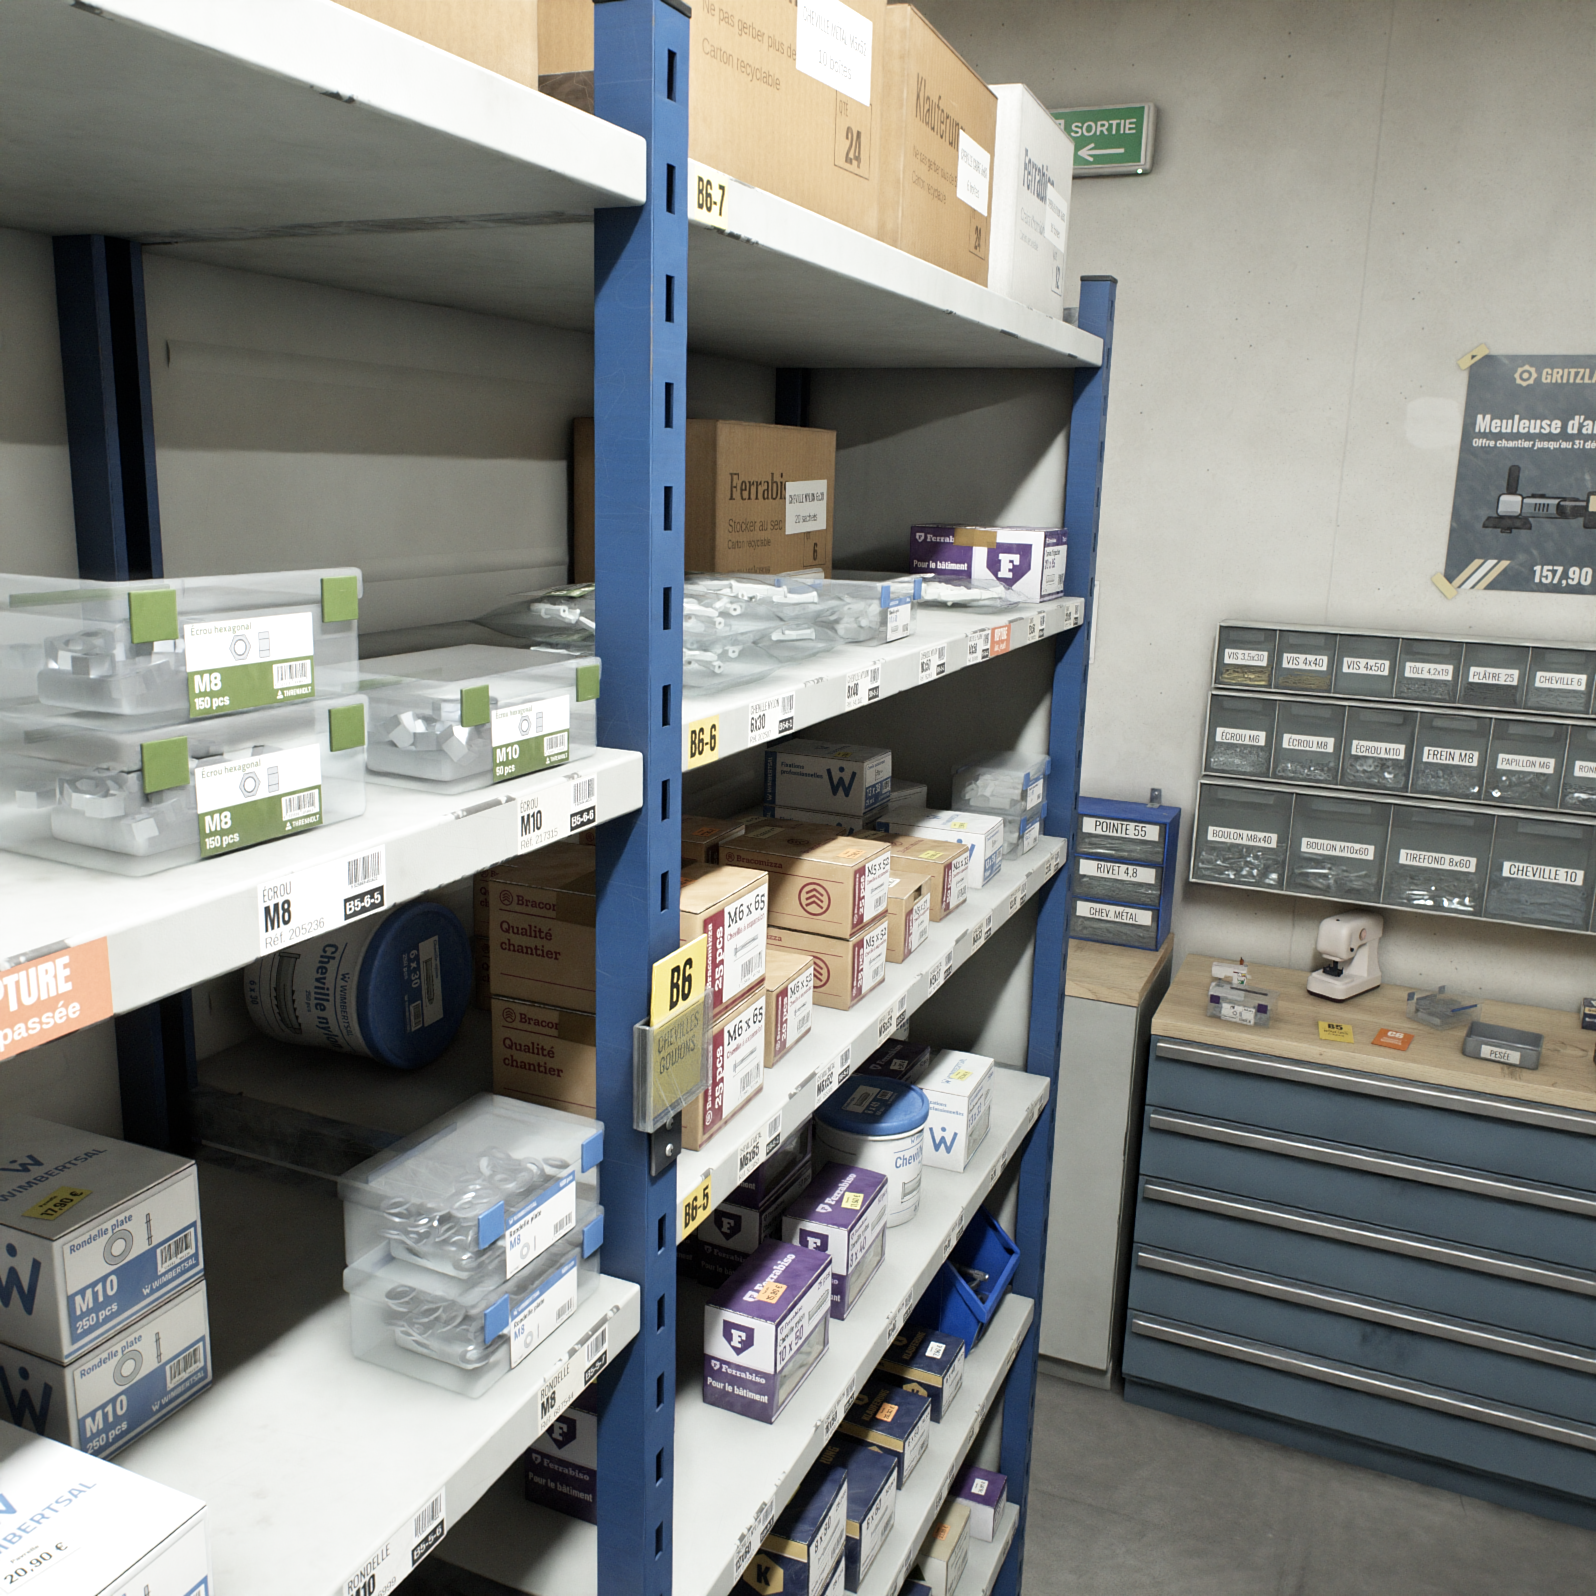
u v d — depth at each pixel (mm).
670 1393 843
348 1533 606
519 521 1276
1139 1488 2651
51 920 443
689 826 1198
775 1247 1184
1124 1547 2504
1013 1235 1854
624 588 719
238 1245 823
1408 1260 2558
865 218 960
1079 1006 2738
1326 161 2659
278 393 998
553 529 1327
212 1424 671
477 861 609
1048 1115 1763
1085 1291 2846
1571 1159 2417
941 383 1682
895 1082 1454
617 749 734
